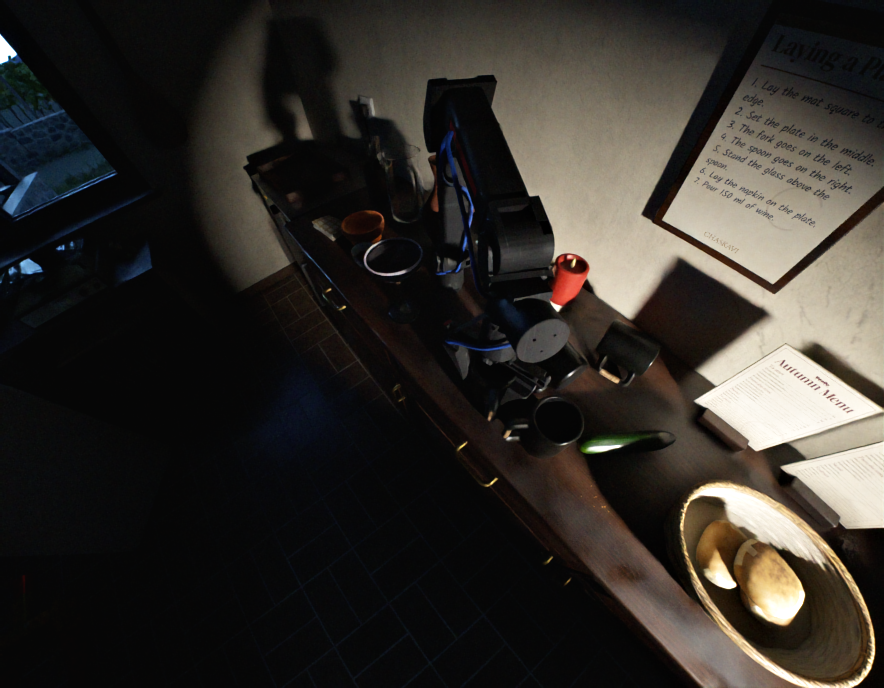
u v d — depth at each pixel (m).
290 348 1.718
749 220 0.367
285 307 1.903
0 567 1.041
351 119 1.114
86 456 0.956
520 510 0.587
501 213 0.295
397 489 1.281
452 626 0.987
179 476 1.310
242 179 1.463
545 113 0.532
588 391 0.564
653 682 0.573
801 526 0.345
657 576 0.386
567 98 0.481
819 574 0.332
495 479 0.581
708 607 0.307
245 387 1.583
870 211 0.259
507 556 1.116
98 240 1.186
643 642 0.439
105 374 1.302
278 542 1.158
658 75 0.359
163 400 1.548
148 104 0.982
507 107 0.586
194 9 0.900
